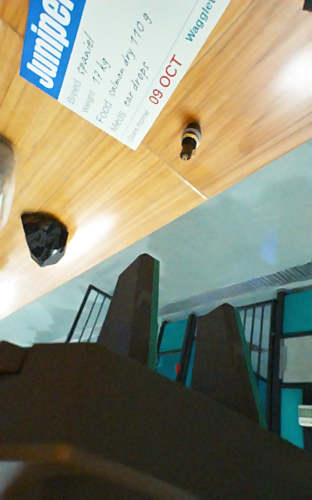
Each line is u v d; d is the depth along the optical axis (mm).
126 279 144
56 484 72
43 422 73
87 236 462
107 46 253
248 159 299
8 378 82
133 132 304
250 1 215
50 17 249
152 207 380
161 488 76
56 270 569
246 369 136
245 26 225
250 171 309
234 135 284
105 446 73
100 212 412
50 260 455
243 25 225
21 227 486
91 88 282
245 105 263
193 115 279
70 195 400
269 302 2122
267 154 291
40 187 403
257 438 100
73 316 3416
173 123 289
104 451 72
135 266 143
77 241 479
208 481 83
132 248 2156
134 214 398
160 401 87
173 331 2734
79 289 2862
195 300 2508
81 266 536
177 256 2101
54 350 85
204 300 2487
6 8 256
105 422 76
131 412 81
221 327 152
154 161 327
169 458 80
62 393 77
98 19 241
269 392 1822
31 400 77
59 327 3798
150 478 75
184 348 2503
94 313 3215
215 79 253
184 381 2358
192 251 2019
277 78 243
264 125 272
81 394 76
